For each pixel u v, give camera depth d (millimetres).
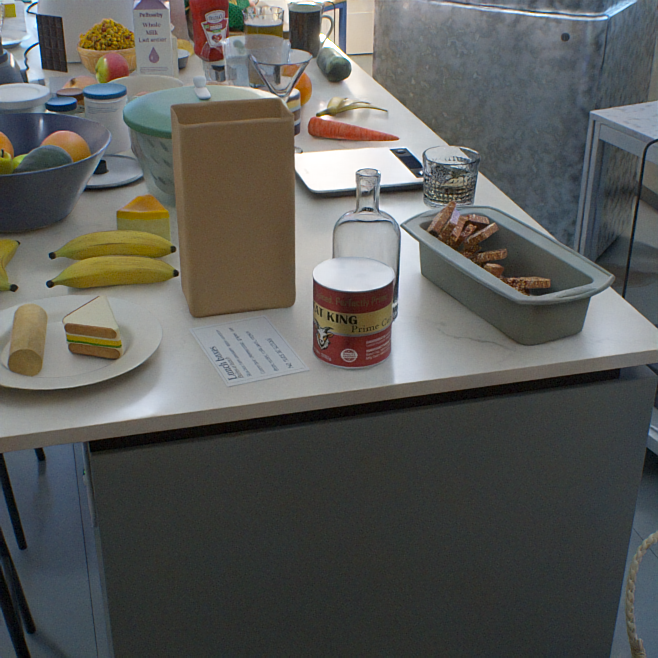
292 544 1317
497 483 1358
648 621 2215
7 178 1491
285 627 1376
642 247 3877
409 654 1455
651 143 2320
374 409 1268
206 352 1297
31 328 1258
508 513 1386
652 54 3654
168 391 1220
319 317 1258
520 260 1447
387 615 1412
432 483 1331
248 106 1354
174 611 1318
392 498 1325
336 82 2347
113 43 2308
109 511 1227
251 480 1259
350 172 1792
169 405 1194
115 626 1305
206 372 1258
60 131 1634
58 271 1497
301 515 1301
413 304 1414
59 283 1411
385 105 2198
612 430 1367
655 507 2549
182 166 1283
